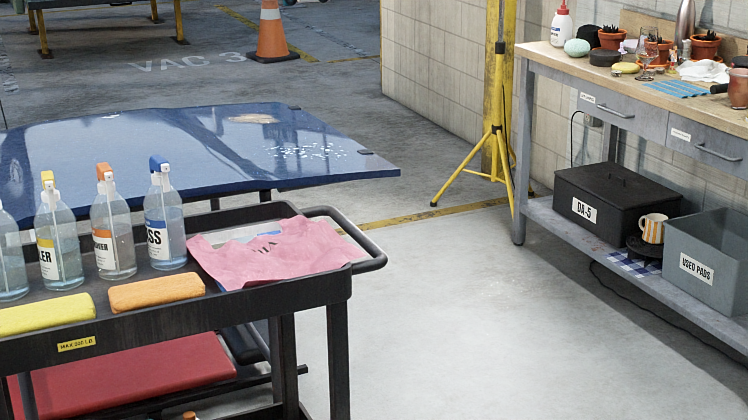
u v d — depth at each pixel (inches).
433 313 138.42
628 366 124.11
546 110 181.94
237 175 95.02
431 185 188.26
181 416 114.82
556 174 152.12
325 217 173.39
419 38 227.90
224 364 117.13
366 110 239.38
